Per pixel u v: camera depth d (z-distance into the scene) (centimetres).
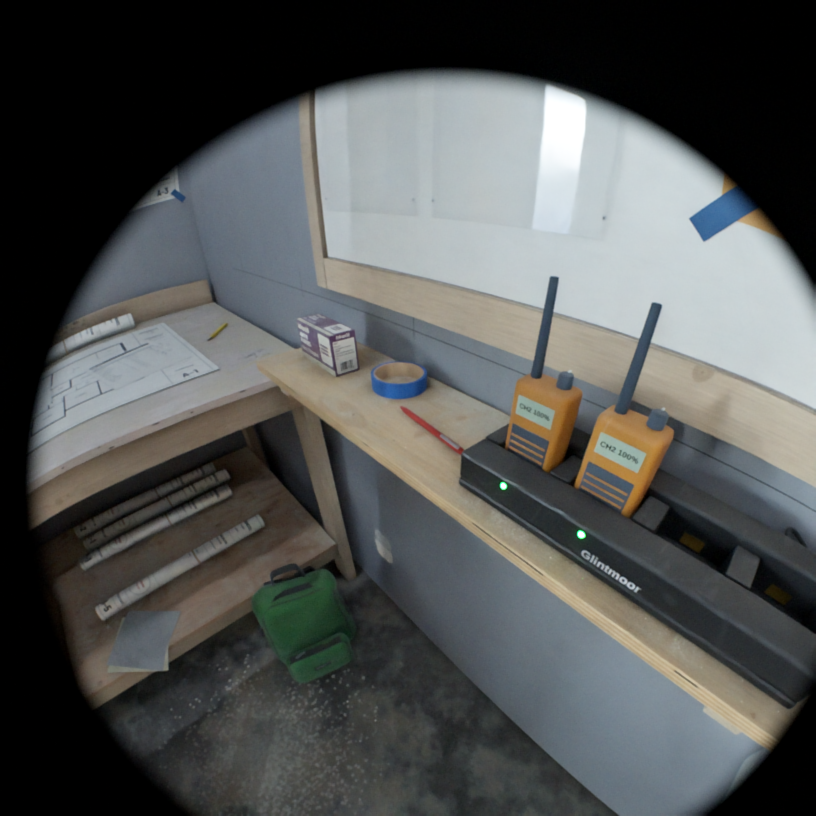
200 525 134.3
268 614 96.2
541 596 68.6
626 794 79.8
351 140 47.5
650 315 24.0
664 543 28.8
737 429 30.6
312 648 105.9
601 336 36.2
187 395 74.8
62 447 60.1
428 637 129.6
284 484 187.1
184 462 160.4
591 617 30.7
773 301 24.7
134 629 100.5
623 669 60.7
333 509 119.4
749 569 26.8
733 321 27.8
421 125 38.8
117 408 70.8
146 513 131.8
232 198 87.1
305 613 102.2
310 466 111.7
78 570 114.4
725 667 25.9
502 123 32.6
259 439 183.1
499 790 94.6
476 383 55.7
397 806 90.9
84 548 122.1
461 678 119.2
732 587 25.5
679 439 37.5
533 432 35.0
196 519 136.5
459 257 45.2
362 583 145.8
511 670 92.9
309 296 80.5
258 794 89.9
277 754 98.8
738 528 28.8
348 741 103.2
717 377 30.0
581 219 32.7
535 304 40.9
